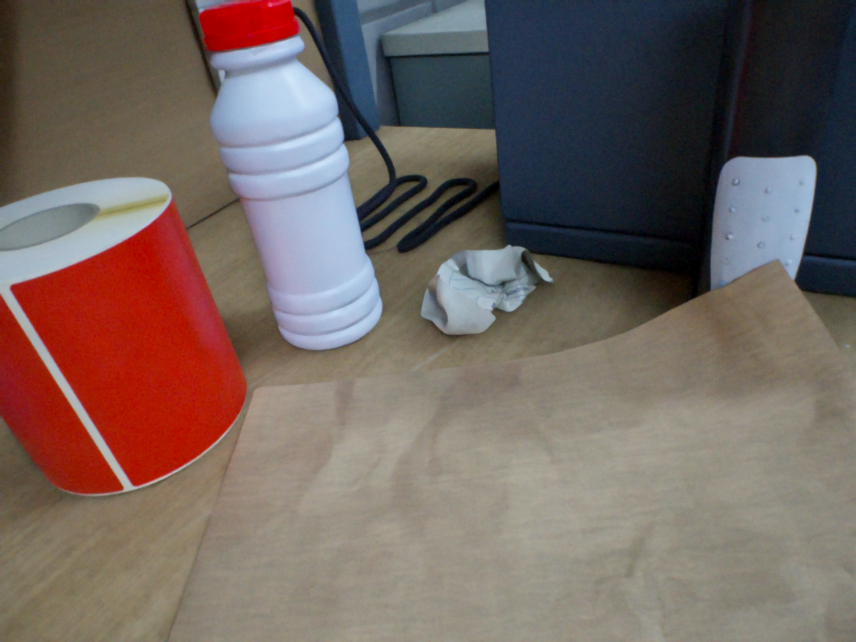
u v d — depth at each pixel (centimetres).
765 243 22.6
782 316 23.3
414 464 24.5
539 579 19.6
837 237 28.3
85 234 22.2
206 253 45.0
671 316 26.6
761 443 22.8
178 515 24.2
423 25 70.5
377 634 18.8
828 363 22.8
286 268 29.5
